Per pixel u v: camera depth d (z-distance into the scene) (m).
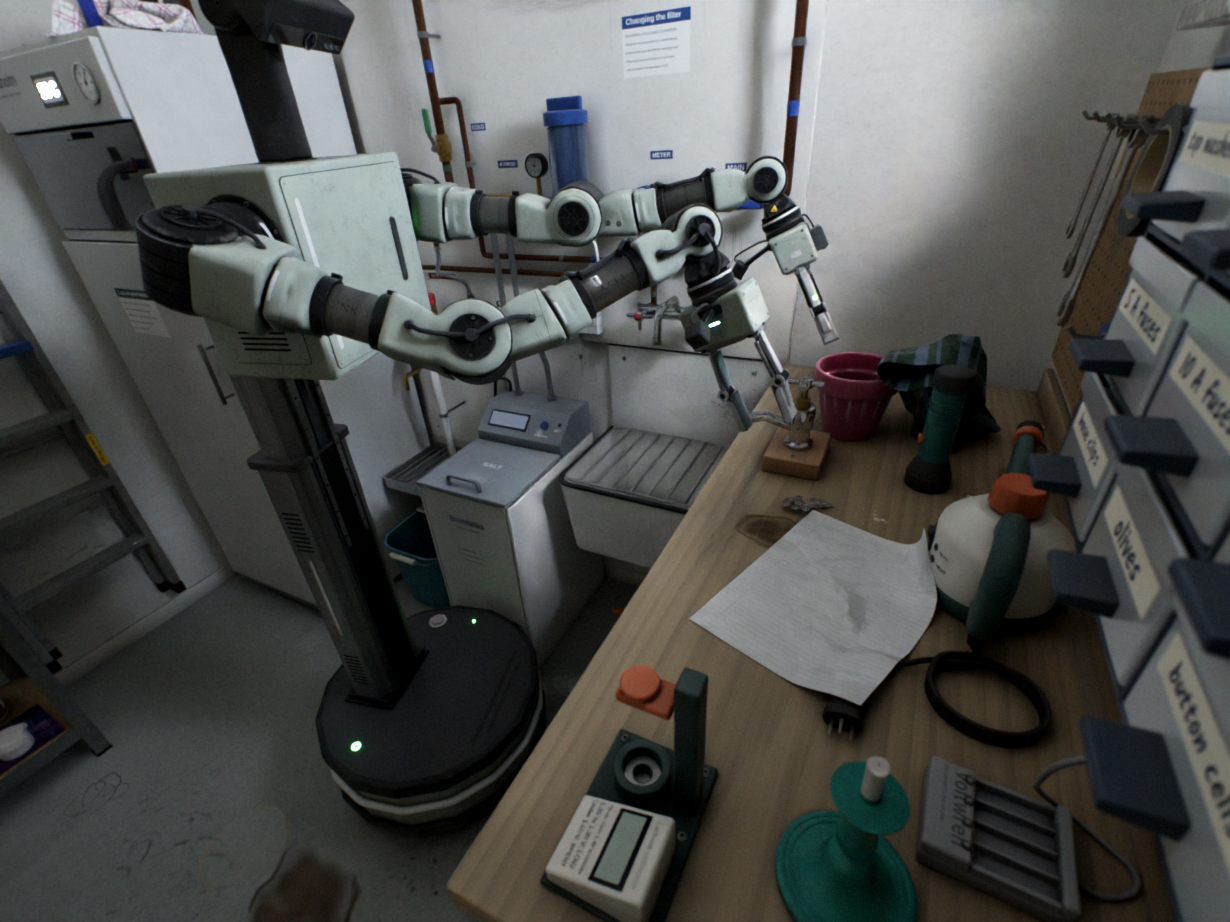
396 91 1.501
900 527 0.819
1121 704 0.268
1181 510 0.252
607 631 1.850
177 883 1.293
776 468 0.956
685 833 0.483
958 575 0.646
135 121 1.183
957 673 0.606
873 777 0.368
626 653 0.657
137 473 1.865
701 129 1.217
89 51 1.120
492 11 1.294
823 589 0.723
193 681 1.784
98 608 1.839
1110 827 0.471
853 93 1.085
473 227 1.006
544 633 1.712
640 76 1.221
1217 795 0.190
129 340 1.619
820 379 1.005
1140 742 0.227
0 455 1.548
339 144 1.588
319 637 1.909
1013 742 0.532
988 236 1.097
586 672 0.638
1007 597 0.540
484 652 1.472
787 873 0.449
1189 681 0.218
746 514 0.869
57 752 1.492
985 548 0.616
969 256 1.126
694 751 0.444
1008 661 0.615
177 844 1.366
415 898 1.237
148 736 1.625
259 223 0.700
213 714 1.674
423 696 1.368
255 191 0.691
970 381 0.794
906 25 1.006
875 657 0.620
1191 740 0.209
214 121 1.308
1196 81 0.683
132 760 1.564
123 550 1.782
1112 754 0.225
